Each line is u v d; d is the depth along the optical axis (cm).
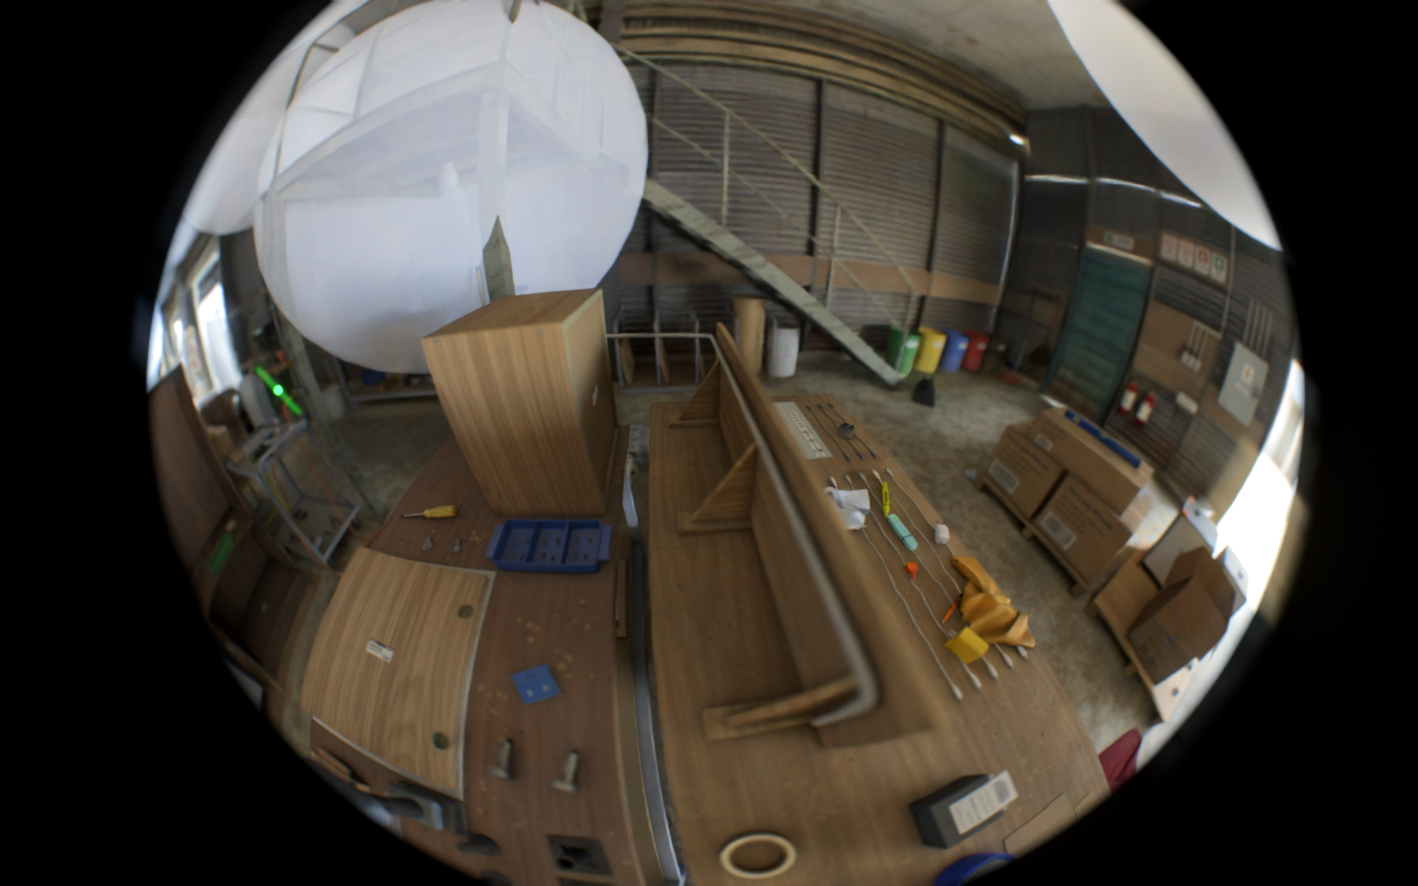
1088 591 95.0
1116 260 188.7
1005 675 34.1
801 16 166.7
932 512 78.9
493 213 81.5
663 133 247.4
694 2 151.0
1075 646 70.6
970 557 63.3
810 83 231.3
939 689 36.2
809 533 41.7
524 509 70.7
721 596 59.4
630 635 94.1
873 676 22.4
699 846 13.0
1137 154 102.0
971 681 35.5
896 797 18.2
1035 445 146.4
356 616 30.1
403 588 41.8
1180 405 123.9
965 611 48.8
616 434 104.0
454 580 48.8
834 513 36.8
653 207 269.7
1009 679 33.0
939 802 12.6
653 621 53.3
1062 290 284.8
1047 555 127.0
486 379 53.5
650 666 97.4
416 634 34.6
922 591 57.4
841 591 32.2
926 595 56.3
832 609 30.3
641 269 304.6
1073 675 57.2
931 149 277.5
